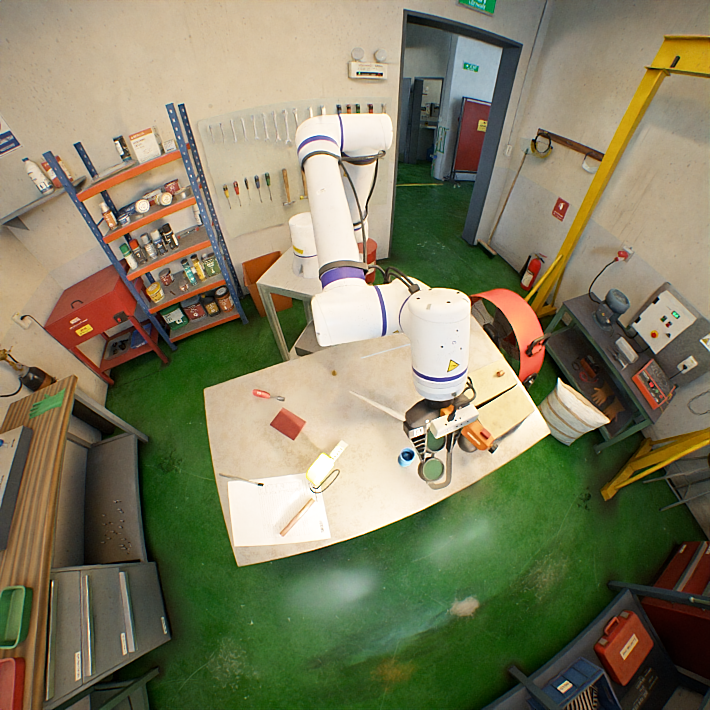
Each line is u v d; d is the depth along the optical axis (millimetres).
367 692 817
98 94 729
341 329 484
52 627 417
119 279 1409
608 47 786
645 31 598
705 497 1029
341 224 506
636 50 683
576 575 1079
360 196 874
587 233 1676
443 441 601
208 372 2001
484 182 2320
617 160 938
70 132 785
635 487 1335
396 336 1069
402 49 1085
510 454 794
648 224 1138
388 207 2269
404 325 462
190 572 1169
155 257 1487
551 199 1878
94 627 559
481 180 2344
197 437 1697
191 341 2184
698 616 546
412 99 3839
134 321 1598
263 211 1894
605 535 1187
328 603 1138
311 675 871
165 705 676
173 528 1319
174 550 1235
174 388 1916
